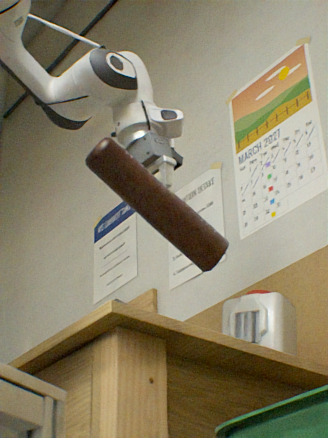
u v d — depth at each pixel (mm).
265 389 1266
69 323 2353
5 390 855
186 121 2174
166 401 1070
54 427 915
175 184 2120
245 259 1787
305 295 1598
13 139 3202
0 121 3364
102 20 2851
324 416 772
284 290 1652
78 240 2471
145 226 2176
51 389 924
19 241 2836
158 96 2344
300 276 1627
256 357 1193
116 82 1404
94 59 1394
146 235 2158
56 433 910
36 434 893
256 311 1410
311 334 1552
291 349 1397
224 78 2087
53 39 3188
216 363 1210
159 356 1097
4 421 870
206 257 1385
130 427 1012
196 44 2260
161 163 1387
